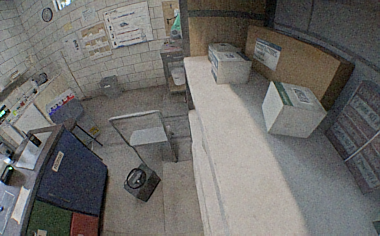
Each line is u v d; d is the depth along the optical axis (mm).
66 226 482
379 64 87
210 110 285
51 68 1891
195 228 921
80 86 2405
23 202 281
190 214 1023
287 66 278
